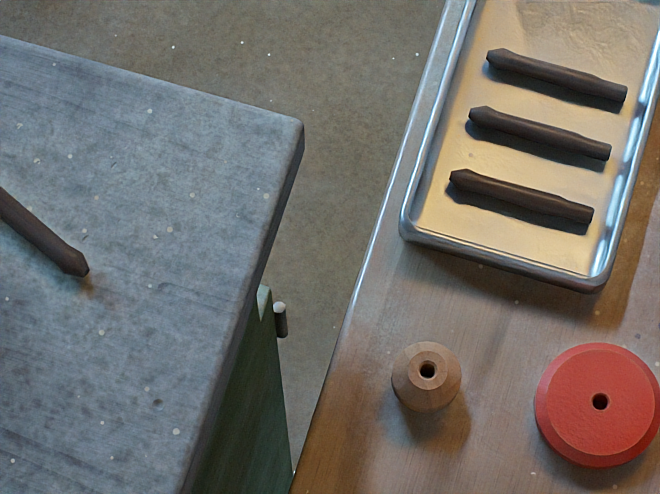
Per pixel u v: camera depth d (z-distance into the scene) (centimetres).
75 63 71.1
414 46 164.6
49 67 71.1
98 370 67.5
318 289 157.8
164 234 69.1
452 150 80.3
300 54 164.3
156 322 68.0
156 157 70.0
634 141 80.2
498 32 82.0
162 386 67.3
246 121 70.4
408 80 163.6
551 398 76.0
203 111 70.5
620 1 82.5
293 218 159.7
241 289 68.5
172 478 66.3
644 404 76.0
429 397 75.3
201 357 67.7
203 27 165.0
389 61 164.1
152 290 68.4
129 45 164.5
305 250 158.9
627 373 76.4
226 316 68.1
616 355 76.6
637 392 76.1
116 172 69.8
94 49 164.4
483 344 78.2
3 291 68.4
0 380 67.4
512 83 81.3
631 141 80.4
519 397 77.5
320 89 163.3
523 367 77.9
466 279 79.0
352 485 76.3
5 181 69.7
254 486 105.2
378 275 79.0
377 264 79.2
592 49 81.8
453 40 82.3
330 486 76.3
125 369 67.5
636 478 76.5
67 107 70.6
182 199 69.5
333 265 158.5
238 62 164.0
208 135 70.2
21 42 71.4
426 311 78.6
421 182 79.5
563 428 75.7
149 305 68.2
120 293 68.4
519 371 77.8
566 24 82.1
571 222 79.4
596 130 80.6
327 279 158.1
